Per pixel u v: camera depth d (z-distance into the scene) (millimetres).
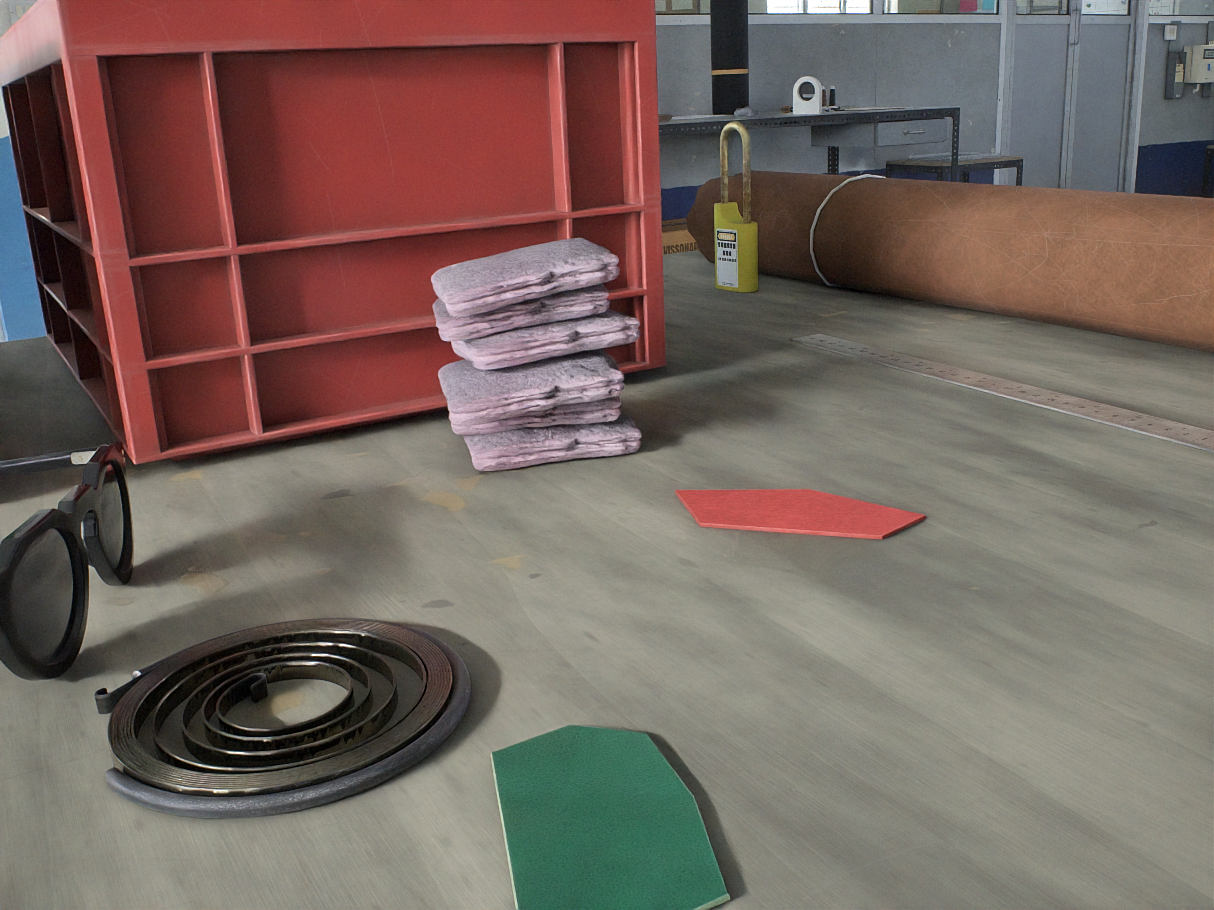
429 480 521
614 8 606
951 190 840
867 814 269
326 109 555
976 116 6738
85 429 632
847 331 790
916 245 834
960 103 6647
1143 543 415
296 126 549
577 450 534
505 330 523
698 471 516
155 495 517
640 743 300
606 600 390
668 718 315
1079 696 316
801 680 332
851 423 578
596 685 334
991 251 776
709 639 359
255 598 404
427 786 288
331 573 422
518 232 623
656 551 429
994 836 259
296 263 565
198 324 548
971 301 815
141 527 478
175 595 409
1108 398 601
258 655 353
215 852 266
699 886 245
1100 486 475
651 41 622
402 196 585
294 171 554
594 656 351
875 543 427
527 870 252
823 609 376
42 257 795
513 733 311
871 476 499
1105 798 270
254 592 409
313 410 588
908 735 301
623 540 441
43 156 658
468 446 553
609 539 443
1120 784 275
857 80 6216
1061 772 282
